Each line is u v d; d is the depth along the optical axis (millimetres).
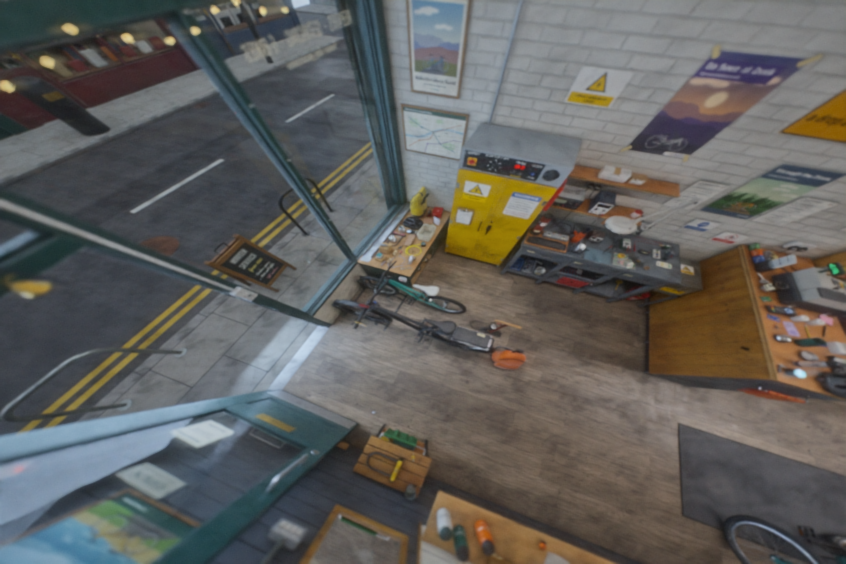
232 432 1368
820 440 2206
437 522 1290
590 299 2956
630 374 2490
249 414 1622
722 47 1152
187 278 1105
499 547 1244
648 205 2065
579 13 1190
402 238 2754
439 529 1177
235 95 968
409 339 2650
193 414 1385
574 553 1236
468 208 2230
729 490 2002
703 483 2024
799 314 1762
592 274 2906
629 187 1787
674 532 1865
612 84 1398
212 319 2736
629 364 2544
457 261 3235
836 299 1615
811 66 1123
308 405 2192
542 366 2518
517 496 1963
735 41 1124
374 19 1398
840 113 1229
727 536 1832
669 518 1907
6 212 627
